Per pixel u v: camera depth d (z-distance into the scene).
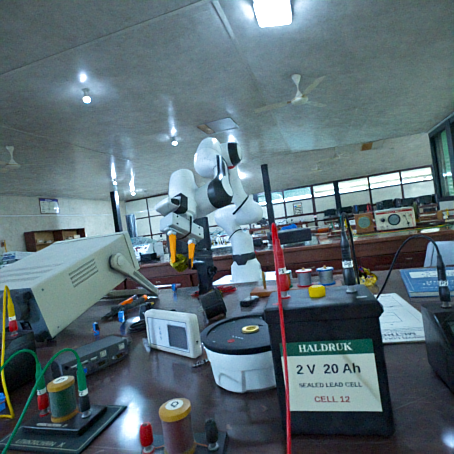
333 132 6.784
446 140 6.120
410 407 0.344
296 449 0.306
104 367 0.575
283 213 13.046
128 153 6.966
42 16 2.557
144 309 0.781
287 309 0.320
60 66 3.291
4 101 3.863
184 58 3.471
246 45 3.355
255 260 1.573
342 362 0.311
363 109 5.203
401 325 0.568
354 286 0.365
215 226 13.900
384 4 2.592
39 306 0.748
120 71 3.552
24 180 8.123
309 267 2.285
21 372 0.542
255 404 0.391
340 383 0.312
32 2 2.400
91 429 0.382
